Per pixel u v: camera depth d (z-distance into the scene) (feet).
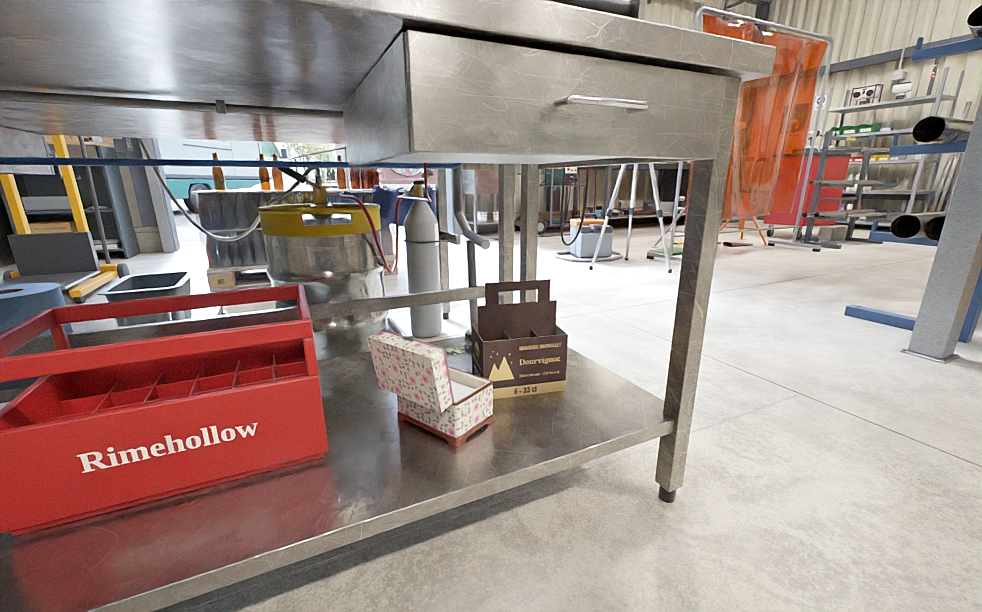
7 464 1.771
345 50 1.718
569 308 7.482
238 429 2.132
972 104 16.798
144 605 1.612
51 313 2.359
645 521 2.779
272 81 2.231
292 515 1.973
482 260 12.152
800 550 2.555
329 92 2.508
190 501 2.064
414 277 5.844
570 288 8.891
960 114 17.035
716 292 8.530
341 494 2.105
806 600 2.250
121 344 1.840
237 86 2.341
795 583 2.345
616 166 18.051
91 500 1.934
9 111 3.093
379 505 2.031
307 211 4.012
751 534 2.673
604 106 1.842
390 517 1.993
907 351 5.451
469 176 16.692
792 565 2.455
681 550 2.559
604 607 2.219
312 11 1.328
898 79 18.217
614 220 21.864
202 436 2.069
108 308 2.483
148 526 1.914
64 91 2.442
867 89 18.492
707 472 3.244
